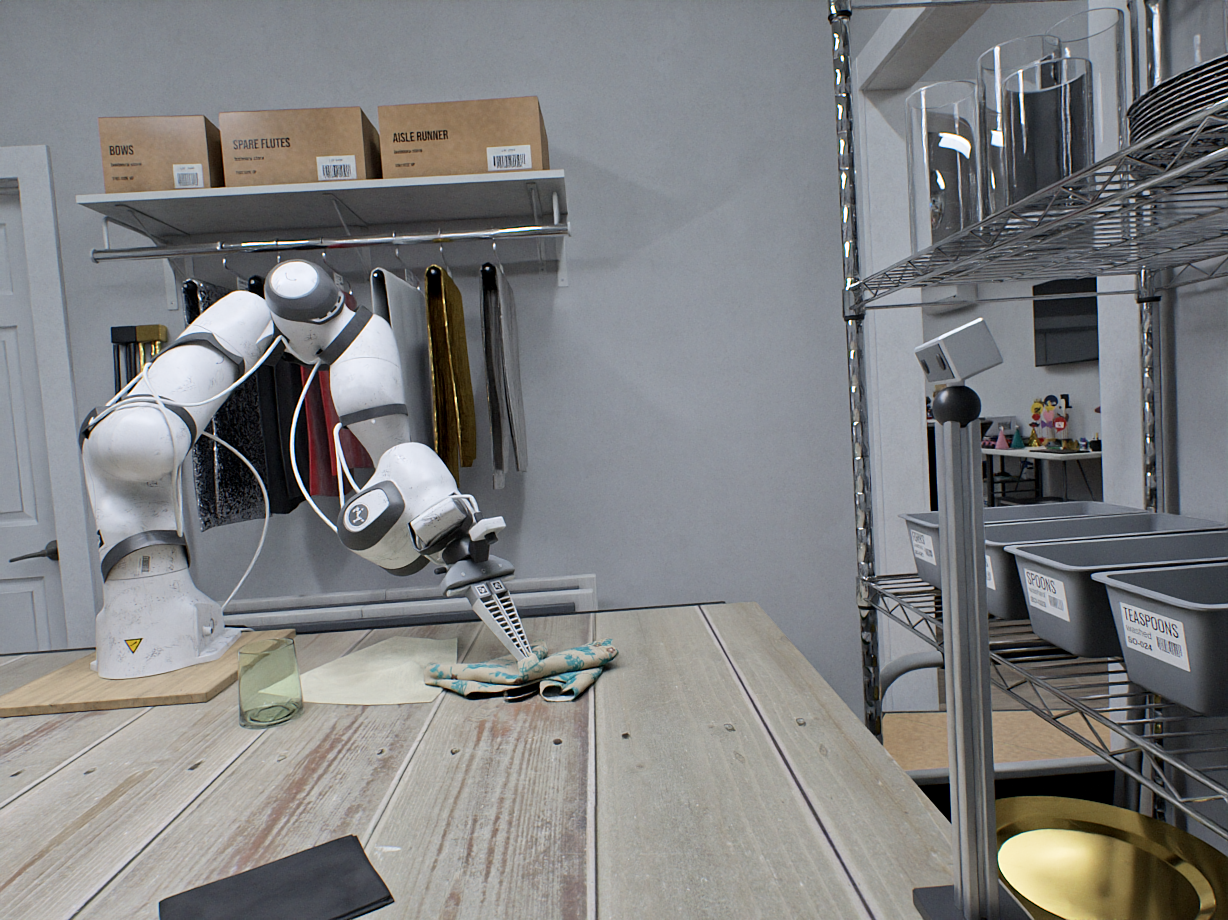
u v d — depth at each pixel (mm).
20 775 818
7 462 2394
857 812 635
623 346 2371
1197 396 1054
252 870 600
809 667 992
